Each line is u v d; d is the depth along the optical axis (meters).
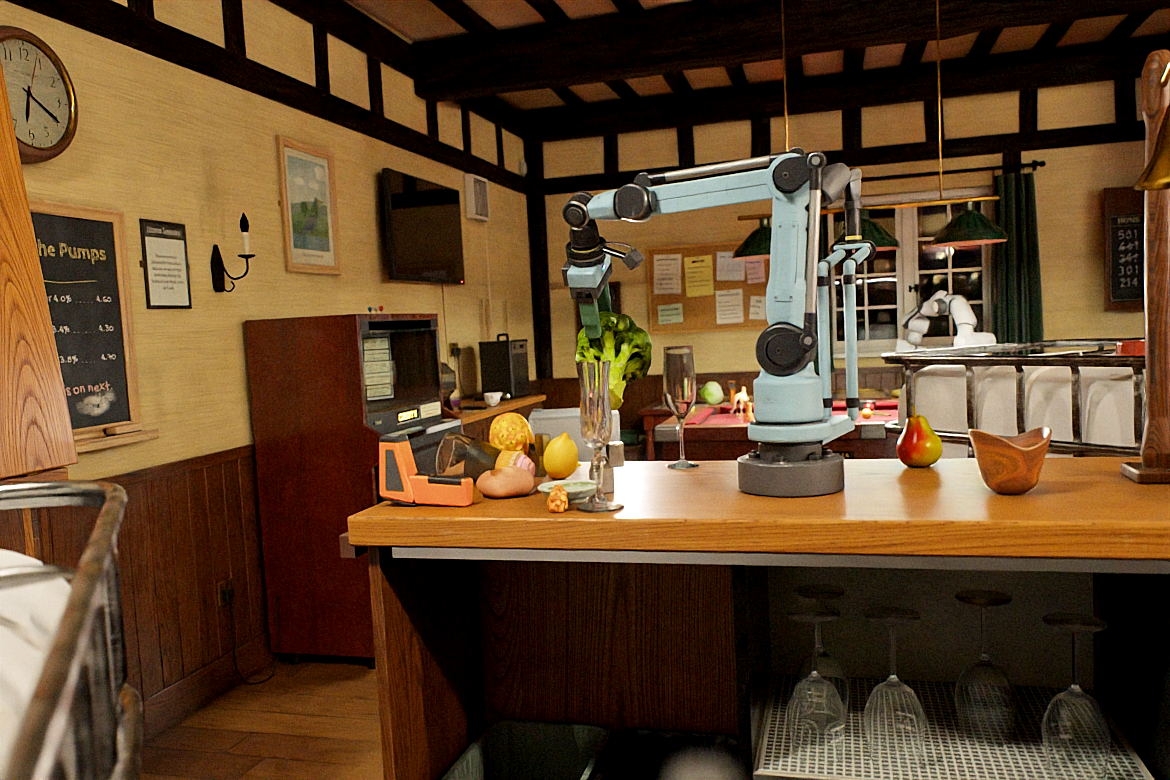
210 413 3.611
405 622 1.489
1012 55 6.353
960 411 2.801
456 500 1.425
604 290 1.664
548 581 1.748
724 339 7.166
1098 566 1.127
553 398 7.584
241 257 3.613
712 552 1.258
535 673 1.772
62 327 2.925
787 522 1.222
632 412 7.415
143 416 3.263
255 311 3.908
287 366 3.757
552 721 1.769
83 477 2.998
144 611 3.243
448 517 1.356
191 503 3.494
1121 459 1.546
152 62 3.355
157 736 3.264
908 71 6.531
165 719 3.313
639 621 1.706
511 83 5.313
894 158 6.711
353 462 3.714
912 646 1.575
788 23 4.871
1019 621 1.525
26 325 2.081
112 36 3.152
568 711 1.760
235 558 3.738
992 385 2.725
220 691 3.608
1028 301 6.462
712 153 7.067
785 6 4.868
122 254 3.164
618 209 1.496
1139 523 1.111
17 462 2.006
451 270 5.628
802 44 4.868
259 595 3.883
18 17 2.805
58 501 1.074
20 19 2.812
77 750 0.619
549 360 7.550
